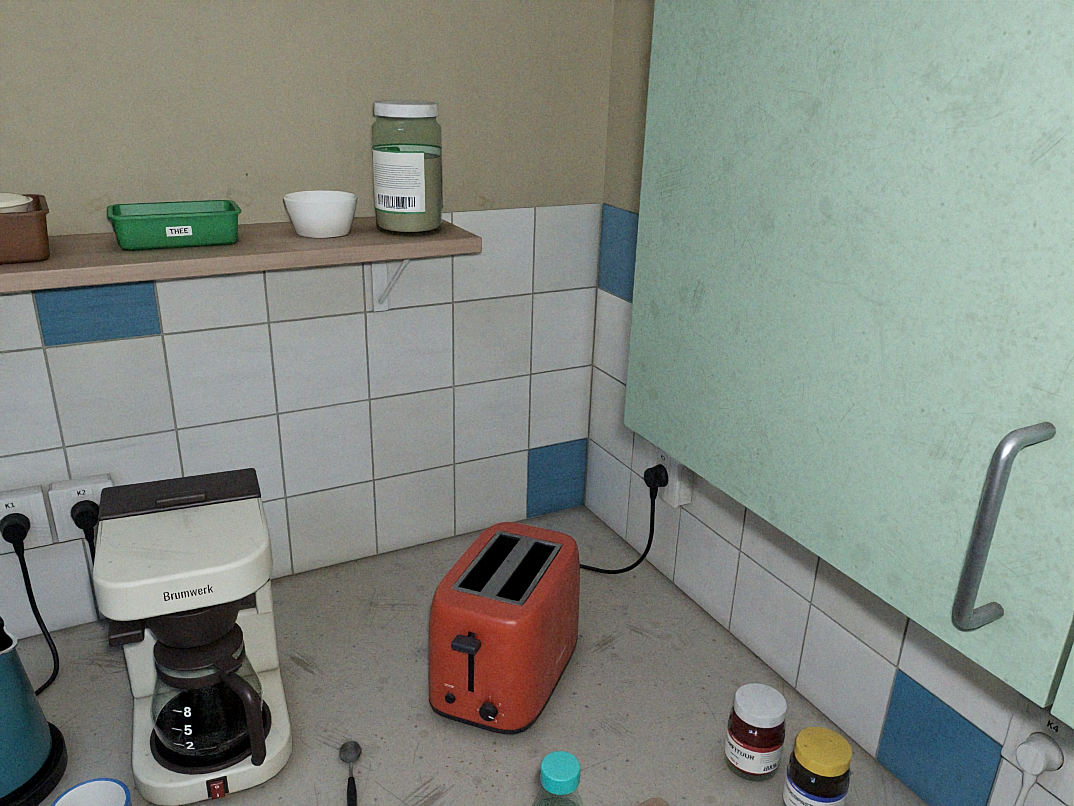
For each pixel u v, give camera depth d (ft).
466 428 5.185
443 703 3.921
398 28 4.207
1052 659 1.765
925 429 1.950
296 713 3.981
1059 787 2.914
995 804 3.298
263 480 4.697
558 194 4.937
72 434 4.155
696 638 4.576
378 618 4.650
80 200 3.840
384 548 5.218
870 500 2.126
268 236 3.931
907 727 3.624
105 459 4.268
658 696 4.159
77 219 3.861
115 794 3.222
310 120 4.170
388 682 4.191
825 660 3.999
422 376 4.921
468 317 4.922
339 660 4.328
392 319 4.711
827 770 3.338
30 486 4.150
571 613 4.223
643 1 4.454
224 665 3.358
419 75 4.334
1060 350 1.649
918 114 1.838
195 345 4.273
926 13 1.784
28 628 4.390
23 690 3.418
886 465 2.064
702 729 3.966
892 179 1.922
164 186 3.977
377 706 4.039
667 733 3.937
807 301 2.206
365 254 3.823
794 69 2.122
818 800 3.384
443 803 3.538
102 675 4.175
